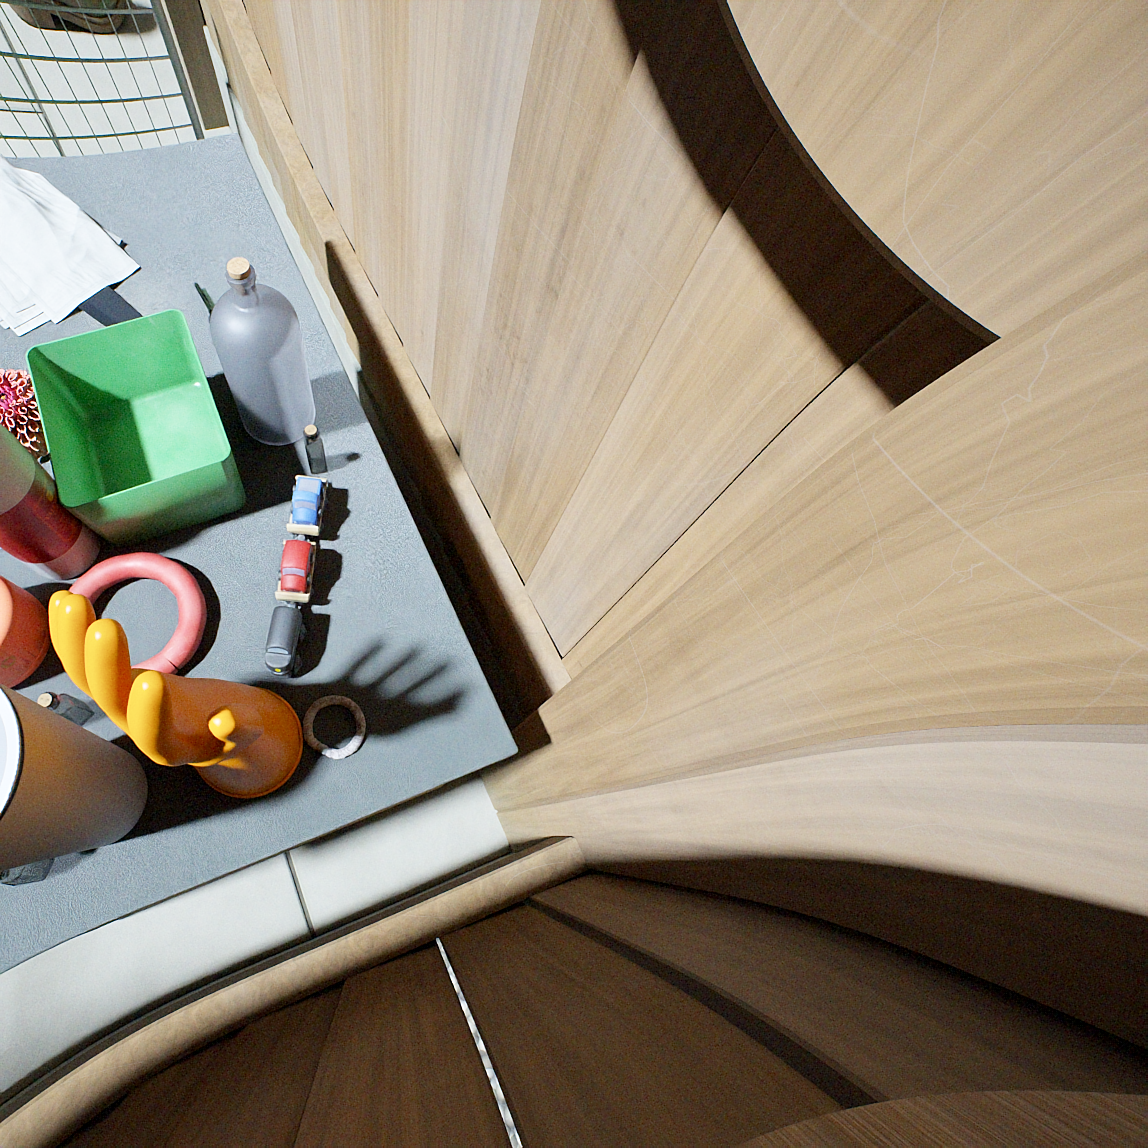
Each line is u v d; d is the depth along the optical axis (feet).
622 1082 0.829
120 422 2.220
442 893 2.232
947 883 0.820
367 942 2.161
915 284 0.754
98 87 6.033
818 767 0.912
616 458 1.634
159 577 1.945
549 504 2.165
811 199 0.957
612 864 1.983
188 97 5.317
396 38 2.099
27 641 1.783
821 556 0.771
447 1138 0.898
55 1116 2.014
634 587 1.773
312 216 3.471
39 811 1.160
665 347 1.298
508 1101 0.879
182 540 2.063
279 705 1.729
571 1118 0.792
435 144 2.023
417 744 1.827
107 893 1.675
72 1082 2.033
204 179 2.691
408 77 2.047
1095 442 0.562
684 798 1.351
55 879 1.687
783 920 1.135
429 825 3.742
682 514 1.478
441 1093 1.017
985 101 0.707
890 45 0.757
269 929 3.531
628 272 1.342
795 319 1.017
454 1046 1.180
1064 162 0.676
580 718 1.797
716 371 1.198
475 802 3.792
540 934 1.711
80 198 2.624
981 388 0.592
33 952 1.629
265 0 3.495
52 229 2.436
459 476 2.851
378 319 3.187
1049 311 0.570
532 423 2.036
